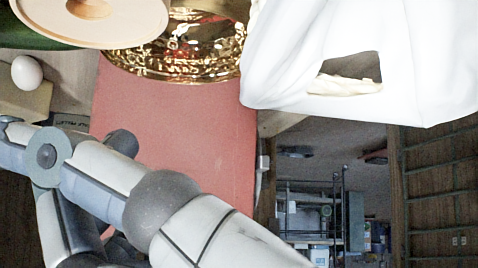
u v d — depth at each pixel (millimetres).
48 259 105
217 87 525
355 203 7119
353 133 3827
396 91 289
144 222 99
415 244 2943
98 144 114
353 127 3651
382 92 288
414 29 282
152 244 96
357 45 283
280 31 186
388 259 16545
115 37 265
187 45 453
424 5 278
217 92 524
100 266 98
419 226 2932
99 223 155
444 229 2570
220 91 526
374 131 3745
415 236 2955
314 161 4994
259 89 246
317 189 7052
